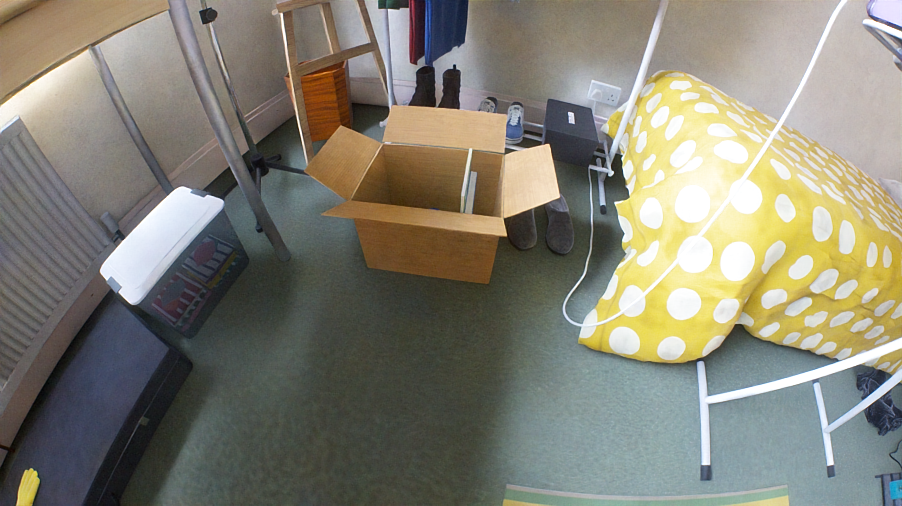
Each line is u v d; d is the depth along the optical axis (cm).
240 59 115.9
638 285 64.7
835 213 37.9
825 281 42.2
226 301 81.7
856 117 69.6
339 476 54.5
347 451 58.5
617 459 57.1
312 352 73.9
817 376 39.2
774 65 81.4
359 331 78.9
